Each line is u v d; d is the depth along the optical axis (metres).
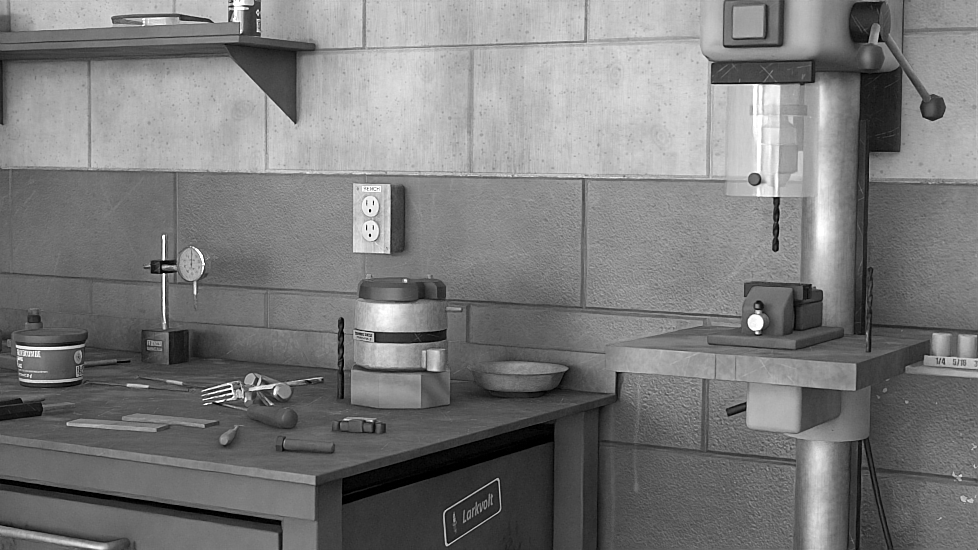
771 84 1.915
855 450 2.111
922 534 2.213
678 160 2.363
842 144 2.076
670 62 2.361
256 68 2.603
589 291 2.448
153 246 2.878
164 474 1.902
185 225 2.839
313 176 2.695
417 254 2.599
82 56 2.888
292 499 1.809
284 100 2.669
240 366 2.699
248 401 2.257
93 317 2.935
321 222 2.692
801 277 2.121
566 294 2.468
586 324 2.454
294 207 2.718
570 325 2.467
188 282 2.843
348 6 2.639
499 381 2.344
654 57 2.373
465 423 2.136
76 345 2.440
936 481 2.201
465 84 2.536
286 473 1.796
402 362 2.249
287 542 1.839
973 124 2.148
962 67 2.151
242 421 2.135
